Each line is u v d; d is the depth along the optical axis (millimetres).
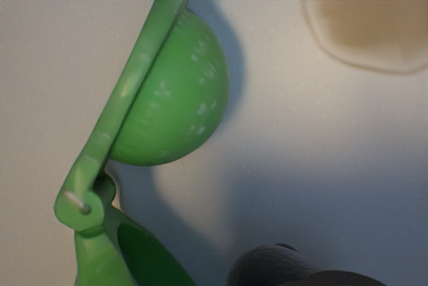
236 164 216
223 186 219
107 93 225
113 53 222
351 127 204
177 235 226
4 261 247
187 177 222
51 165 235
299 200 213
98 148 168
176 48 166
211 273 225
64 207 175
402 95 199
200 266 226
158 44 159
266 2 205
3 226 245
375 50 198
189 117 170
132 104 163
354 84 202
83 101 228
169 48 165
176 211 225
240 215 219
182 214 224
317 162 209
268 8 205
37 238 242
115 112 160
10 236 245
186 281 224
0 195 243
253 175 215
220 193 220
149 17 161
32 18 228
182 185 223
